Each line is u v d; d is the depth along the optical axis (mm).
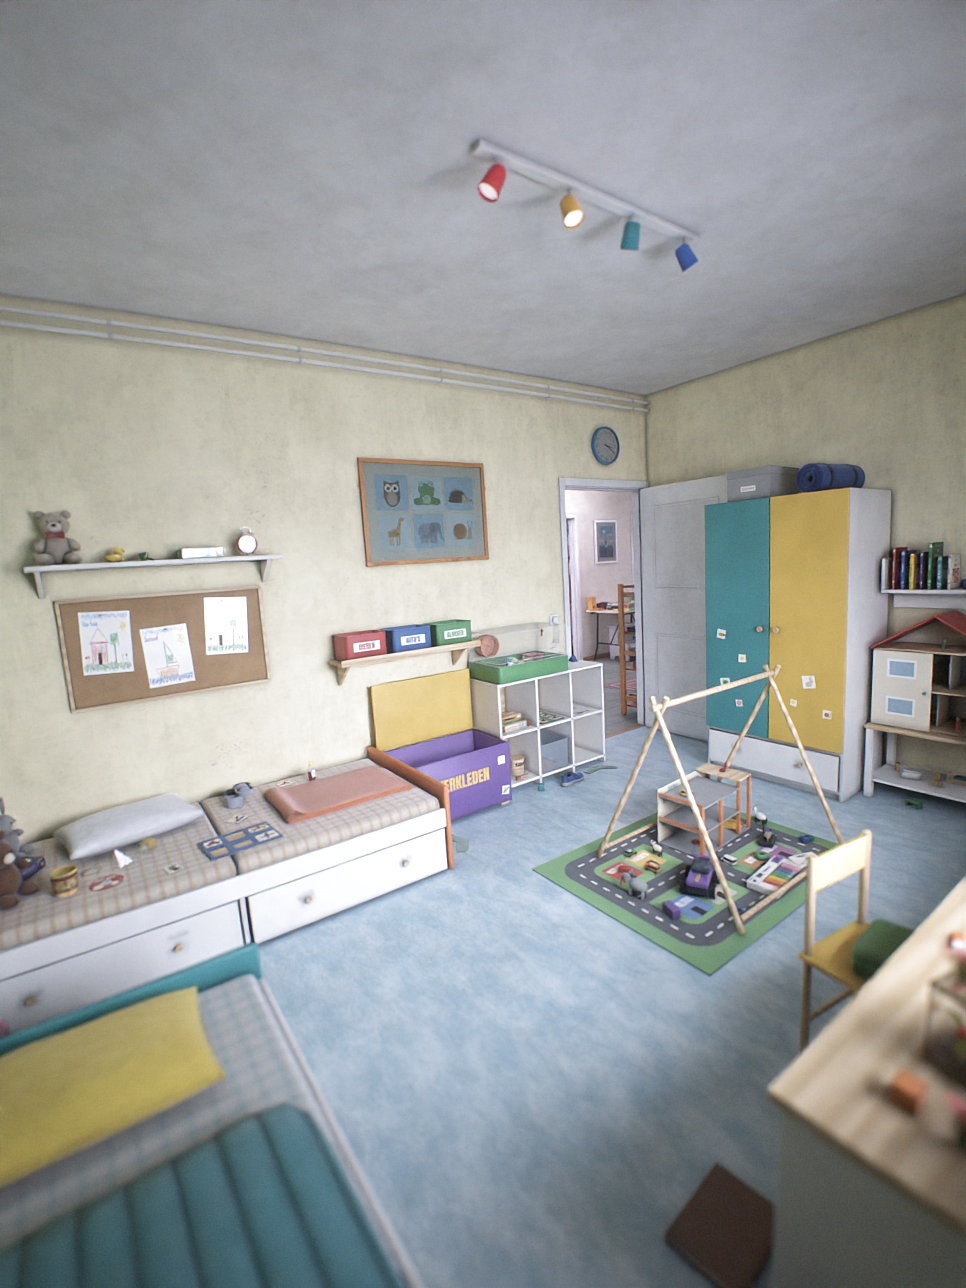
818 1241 910
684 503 4495
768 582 3561
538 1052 1794
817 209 2206
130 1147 1153
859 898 1740
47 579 2632
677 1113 1559
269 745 3280
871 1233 836
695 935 2293
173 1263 883
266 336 3089
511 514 4123
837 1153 868
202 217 2035
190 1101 1258
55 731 2695
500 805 3671
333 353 3259
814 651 3387
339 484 3390
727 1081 1645
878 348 3409
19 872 2149
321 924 2530
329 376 3303
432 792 2967
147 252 2227
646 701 5088
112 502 2754
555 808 3577
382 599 3608
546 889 2701
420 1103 1641
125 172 1768
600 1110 1585
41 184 1783
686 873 2681
